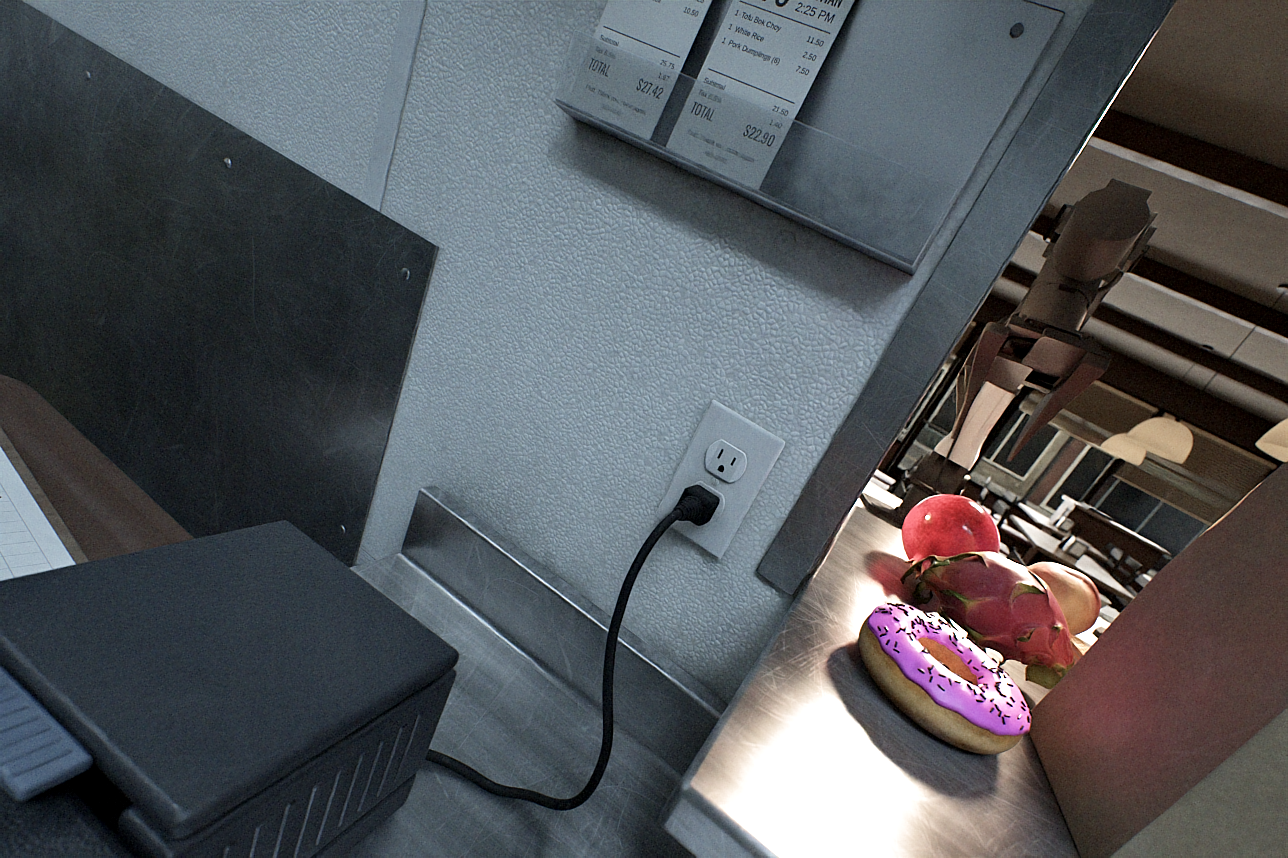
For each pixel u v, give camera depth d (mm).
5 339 855
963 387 577
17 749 174
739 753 210
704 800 184
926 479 912
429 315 514
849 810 211
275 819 217
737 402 412
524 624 491
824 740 242
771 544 418
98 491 506
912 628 320
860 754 245
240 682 222
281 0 516
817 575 416
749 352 401
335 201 530
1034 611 389
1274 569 253
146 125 624
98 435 794
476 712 420
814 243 370
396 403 549
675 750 450
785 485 408
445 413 528
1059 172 309
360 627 273
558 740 433
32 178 740
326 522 624
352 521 606
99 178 678
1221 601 270
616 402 452
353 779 255
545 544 509
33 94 702
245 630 243
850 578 444
